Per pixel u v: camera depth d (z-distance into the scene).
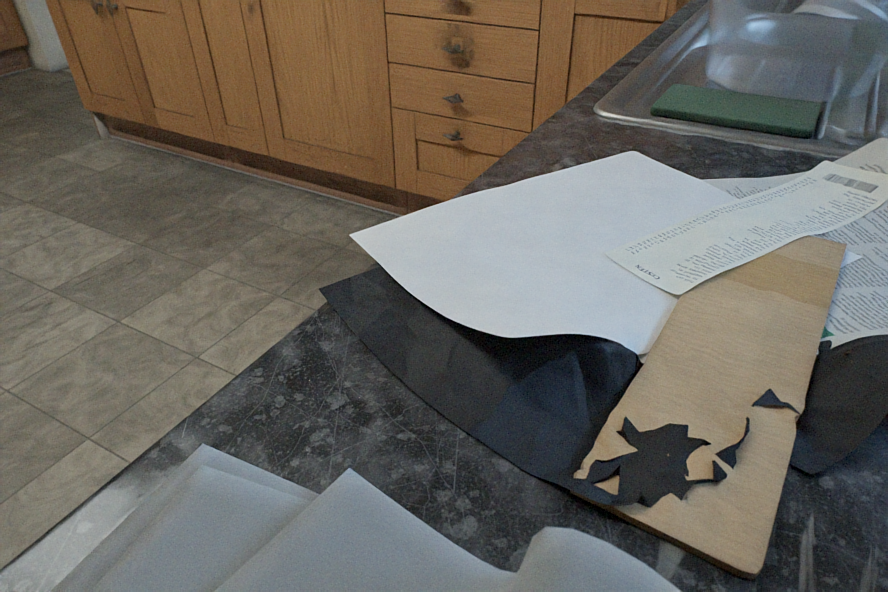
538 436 0.296
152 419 1.544
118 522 0.264
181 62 2.448
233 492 0.262
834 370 0.317
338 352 0.349
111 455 1.455
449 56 1.845
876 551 0.248
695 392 0.311
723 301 0.370
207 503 0.258
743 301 0.369
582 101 0.680
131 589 0.228
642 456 0.275
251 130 2.445
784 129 0.593
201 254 2.169
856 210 0.463
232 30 2.227
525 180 0.521
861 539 0.252
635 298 0.380
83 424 1.536
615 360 0.317
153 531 0.248
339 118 2.194
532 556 0.191
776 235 0.430
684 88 0.698
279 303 1.927
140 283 2.030
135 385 1.643
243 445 0.296
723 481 0.267
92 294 1.984
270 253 2.166
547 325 0.321
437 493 0.272
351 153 2.250
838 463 0.282
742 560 0.240
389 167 2.183
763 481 0.269
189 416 0.313
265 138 2.429
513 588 0.189
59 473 1.417
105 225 2.348
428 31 1.838
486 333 0.334
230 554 0.239
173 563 0.236
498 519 0.261
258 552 0.233
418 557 0.233
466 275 0.400
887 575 0.240
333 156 2.293
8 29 3.810
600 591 0.177
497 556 0.248
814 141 0.585
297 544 0.236
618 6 1.543
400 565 0.230
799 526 0.257
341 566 0.229
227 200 2.499
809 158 0.547
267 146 2.448
